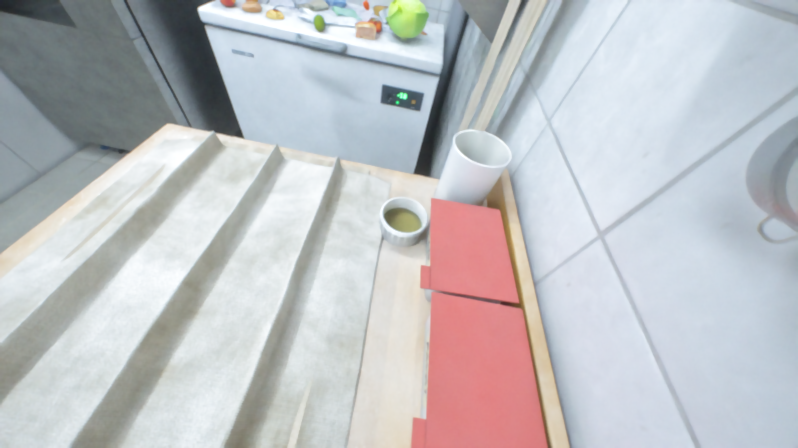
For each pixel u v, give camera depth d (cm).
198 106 144.9
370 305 41.3
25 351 29.6
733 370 17.5
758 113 18.8
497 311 35.6
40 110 143.0
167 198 44.8
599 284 29.2
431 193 59.3
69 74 121.0
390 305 41.9
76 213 43.5
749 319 17.2
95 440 25.9
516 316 35.6
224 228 41.1
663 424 20.8
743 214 18.5
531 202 46.5
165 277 38.1
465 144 52.5
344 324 38.2
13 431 26.6
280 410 30.7
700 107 22.6
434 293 35.9
